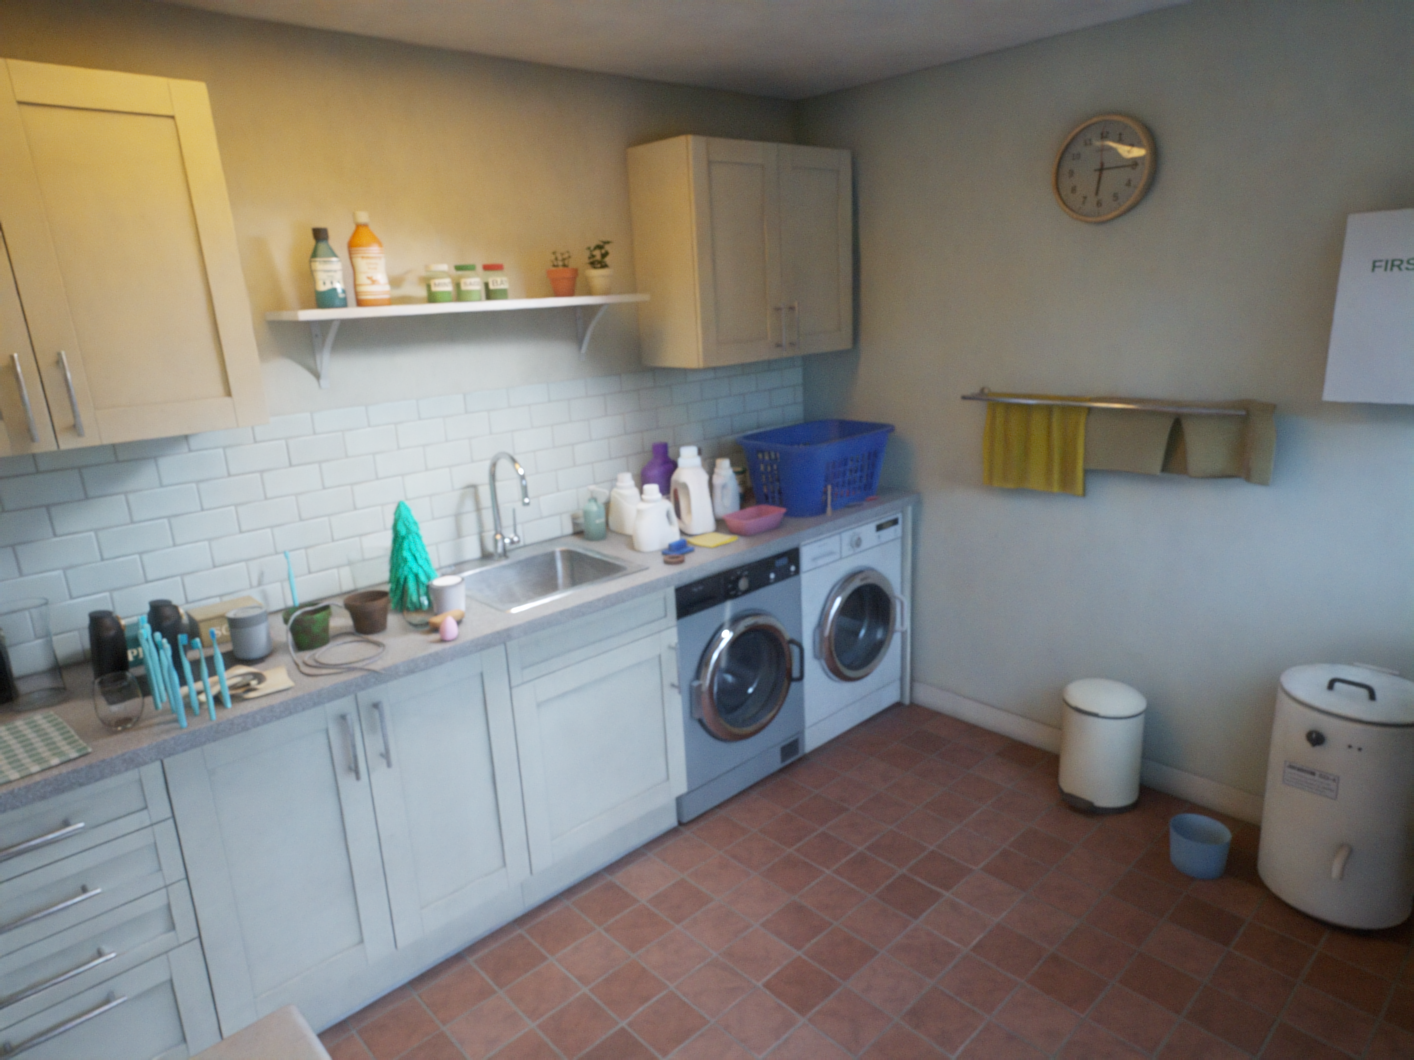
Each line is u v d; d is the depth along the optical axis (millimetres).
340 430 2524
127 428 1907
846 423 3572
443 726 2257
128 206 1857
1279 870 2459
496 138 2715
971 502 3348
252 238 2309
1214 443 2626
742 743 3092
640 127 3062
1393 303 2208
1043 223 2931
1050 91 2830
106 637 1958
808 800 3082
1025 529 3210
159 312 1920
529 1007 2261
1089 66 2733
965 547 3409
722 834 2917
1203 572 2802
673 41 2588
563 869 2675
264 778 1976
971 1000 2216
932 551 3523
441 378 2712
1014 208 2991
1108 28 2675
